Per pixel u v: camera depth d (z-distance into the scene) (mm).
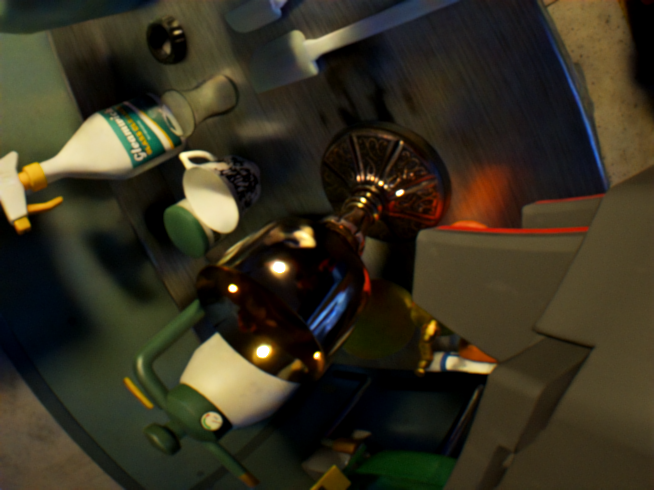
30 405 322
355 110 363
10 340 368
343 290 198
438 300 65
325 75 382
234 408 296
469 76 283
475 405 411
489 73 271
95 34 684
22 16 428
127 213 557
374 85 346
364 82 353
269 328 247
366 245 373
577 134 222
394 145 321
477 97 280
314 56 377
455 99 294
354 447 348
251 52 445
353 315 194
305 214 427
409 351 341
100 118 516
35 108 572
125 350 446
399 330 283
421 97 315
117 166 477
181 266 556
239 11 428
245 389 312
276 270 201
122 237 547
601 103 763
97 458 306
